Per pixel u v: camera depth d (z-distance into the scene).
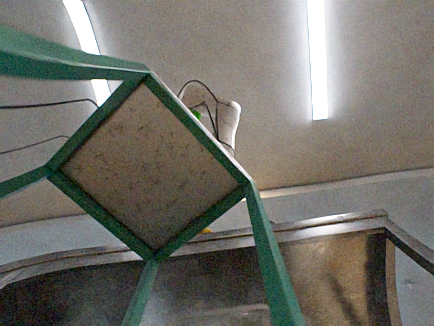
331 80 2.508
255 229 0.440
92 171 0.635
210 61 2.443
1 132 2.661
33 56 0.204
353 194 2.736
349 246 0.839
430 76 2.509
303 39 2.380
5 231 2.911
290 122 2.647
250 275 0.875
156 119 0.593
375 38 2.381
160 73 2.476
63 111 2.589
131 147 0.615
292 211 2.799
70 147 0.585
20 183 0.524
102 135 0.604
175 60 2.437
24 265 0.852
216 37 2.372
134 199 0.662
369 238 0.829
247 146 2.731
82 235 2.889
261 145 2.728
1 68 0.196
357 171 2.839
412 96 2.566
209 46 2.398
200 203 0.668
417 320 3.534
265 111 2.607
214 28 2.345
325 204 2.773
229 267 0.863
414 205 2.787
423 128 2.679
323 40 2.333
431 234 3.120
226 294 0.904
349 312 0.938
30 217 3.007
